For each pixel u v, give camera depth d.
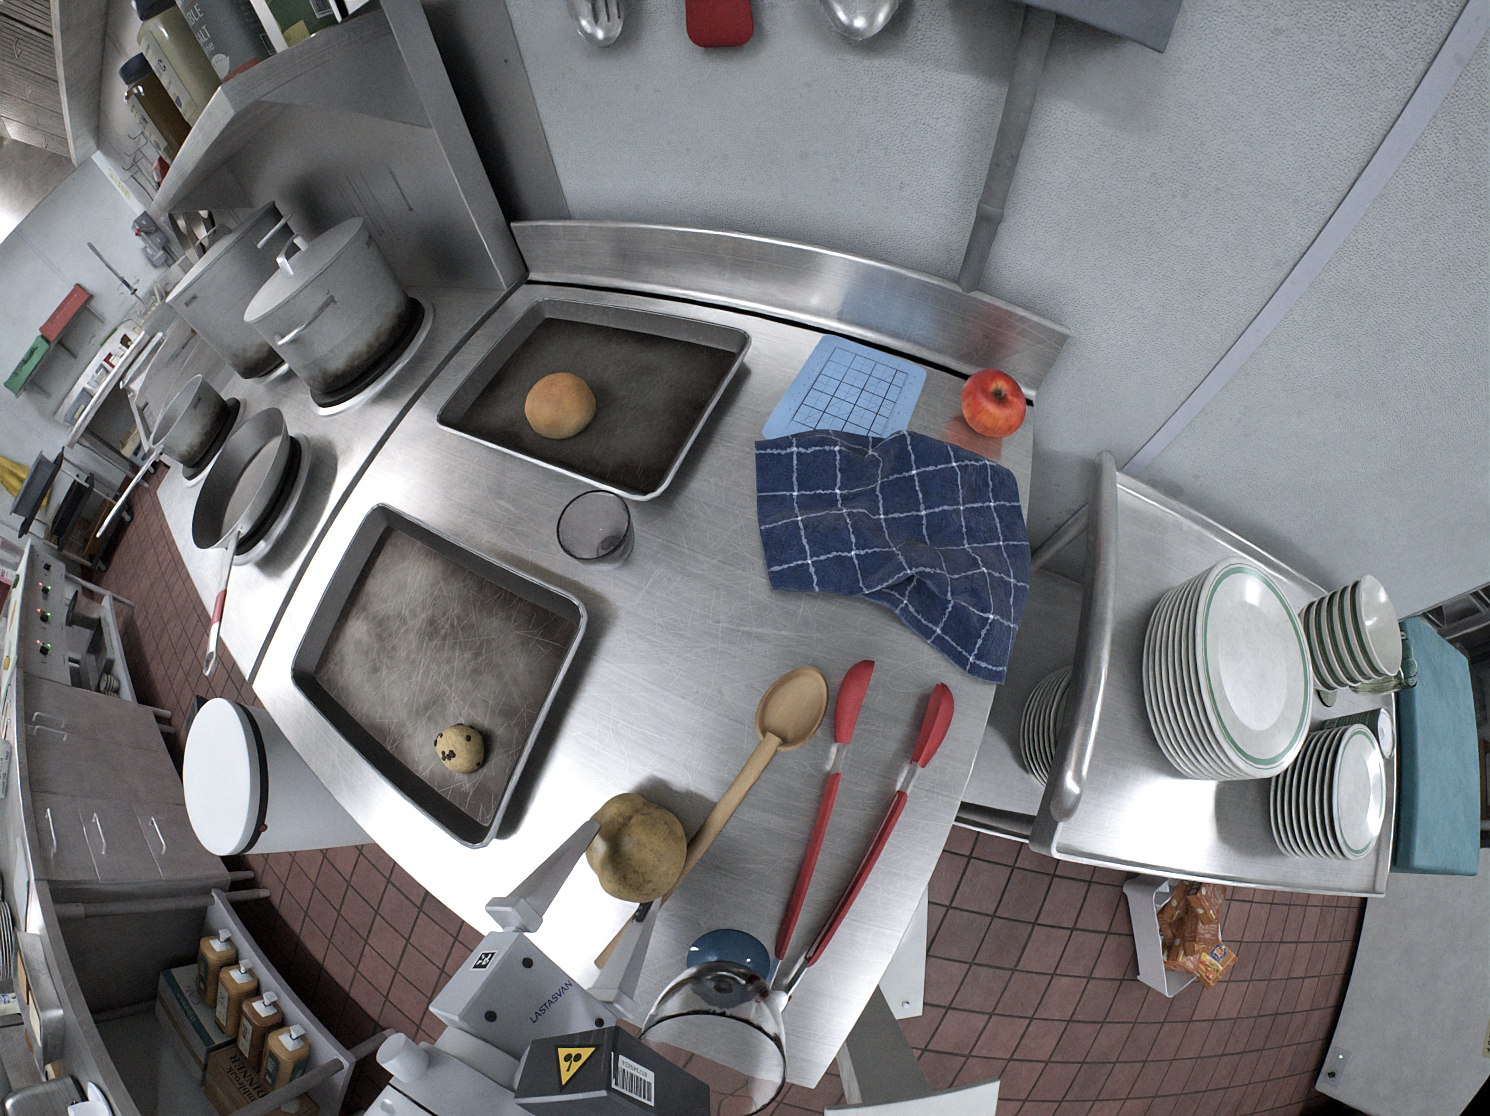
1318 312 0.190
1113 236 0.295
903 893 0.280
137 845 0.524
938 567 0.361
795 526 0.401
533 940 0.274
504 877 0.300
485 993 0.129
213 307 0.469
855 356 0.508
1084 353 0.425
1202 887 0.598
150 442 0.673
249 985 0.513
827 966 0.258
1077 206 0.293
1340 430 0.241
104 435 1.744
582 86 0.366
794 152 0.385
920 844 0.296
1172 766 0.342
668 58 0.317
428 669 0.383
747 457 0.458
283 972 0.745
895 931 0.266
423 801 0.313
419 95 0.326
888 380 0.489
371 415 0.551
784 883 0.294
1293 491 0.344
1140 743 0.362
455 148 0.419
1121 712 0.382
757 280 0.522
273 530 0.473
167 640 1.392
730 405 0.489
